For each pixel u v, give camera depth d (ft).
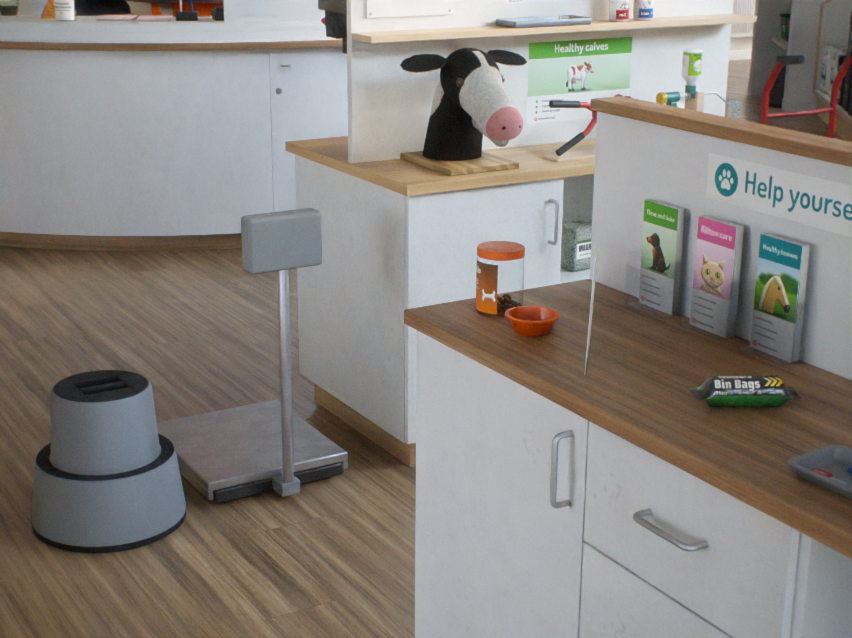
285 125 21.395
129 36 20.533
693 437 6.783
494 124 12.619
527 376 7.686
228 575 11.531
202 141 21.126
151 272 20.639
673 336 8.328
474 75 12.839
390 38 12.950
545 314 8.476
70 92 20.794
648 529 6.846
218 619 10.836
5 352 17.031
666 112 8.633
